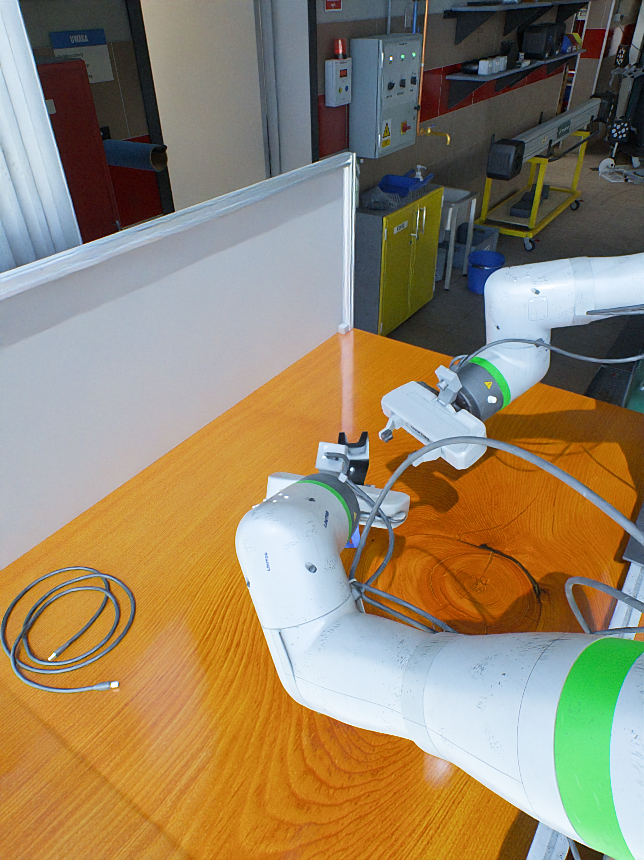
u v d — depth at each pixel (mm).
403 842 824
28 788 890
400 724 476
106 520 1341
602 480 1417
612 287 868
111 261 1200
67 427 1247
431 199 3549
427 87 3860
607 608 1127
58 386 1195
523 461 1479
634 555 1170
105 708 988
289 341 1828
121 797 878
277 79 2986
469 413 940
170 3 3065
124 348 1302
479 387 956
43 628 1115
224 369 1612
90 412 1284
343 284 1971
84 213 1836
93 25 1938
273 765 910
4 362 1083
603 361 827
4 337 1067
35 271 1042
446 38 3854
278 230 1604
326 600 591
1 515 1186
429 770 900
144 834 838
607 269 871
